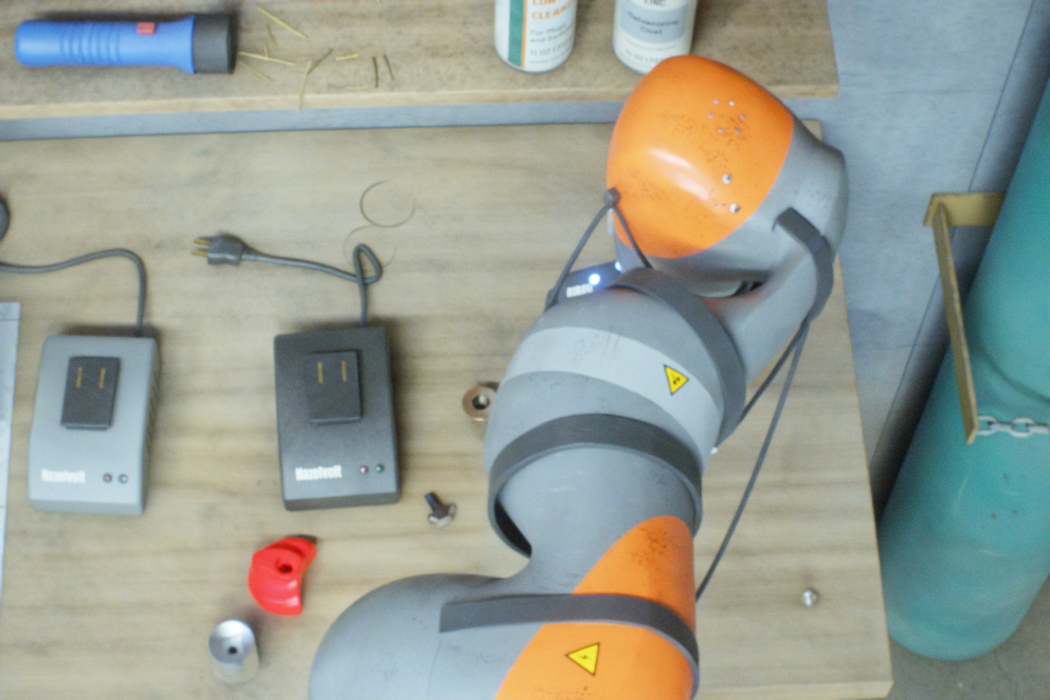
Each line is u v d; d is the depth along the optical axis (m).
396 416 2.018
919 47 2.100
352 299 2.078
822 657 1.912
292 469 1.939
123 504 1.938
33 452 1.929
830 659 1.911
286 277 2.088
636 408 1.301
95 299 2.070
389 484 1.947
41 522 1.954
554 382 1.312
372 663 1.233
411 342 2.057
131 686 1.880
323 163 2.153
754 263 1.438
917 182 2.308
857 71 2.131
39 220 2.112
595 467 1.273
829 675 1.904
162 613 1.915
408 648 1.224
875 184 2.308
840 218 1.433
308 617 1.918
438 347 2.055
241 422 2.010
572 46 1.879
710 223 1.411
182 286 2.080
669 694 1.212
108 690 1.877
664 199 1.408
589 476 1.269
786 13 1.915
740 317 1.367
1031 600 2.793
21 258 2.090
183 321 2.061
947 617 2.763
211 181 2.139
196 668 1.891
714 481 1.995
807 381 2.048
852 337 2.593
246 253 2.085
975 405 2.211
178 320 2.061
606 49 1.889
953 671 2.887
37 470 1.931
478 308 2.077
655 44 1.836
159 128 2.160
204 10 1.899
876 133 2.225
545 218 2.128
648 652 1.206
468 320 2.070
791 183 1.418
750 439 2.017
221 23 1.830
